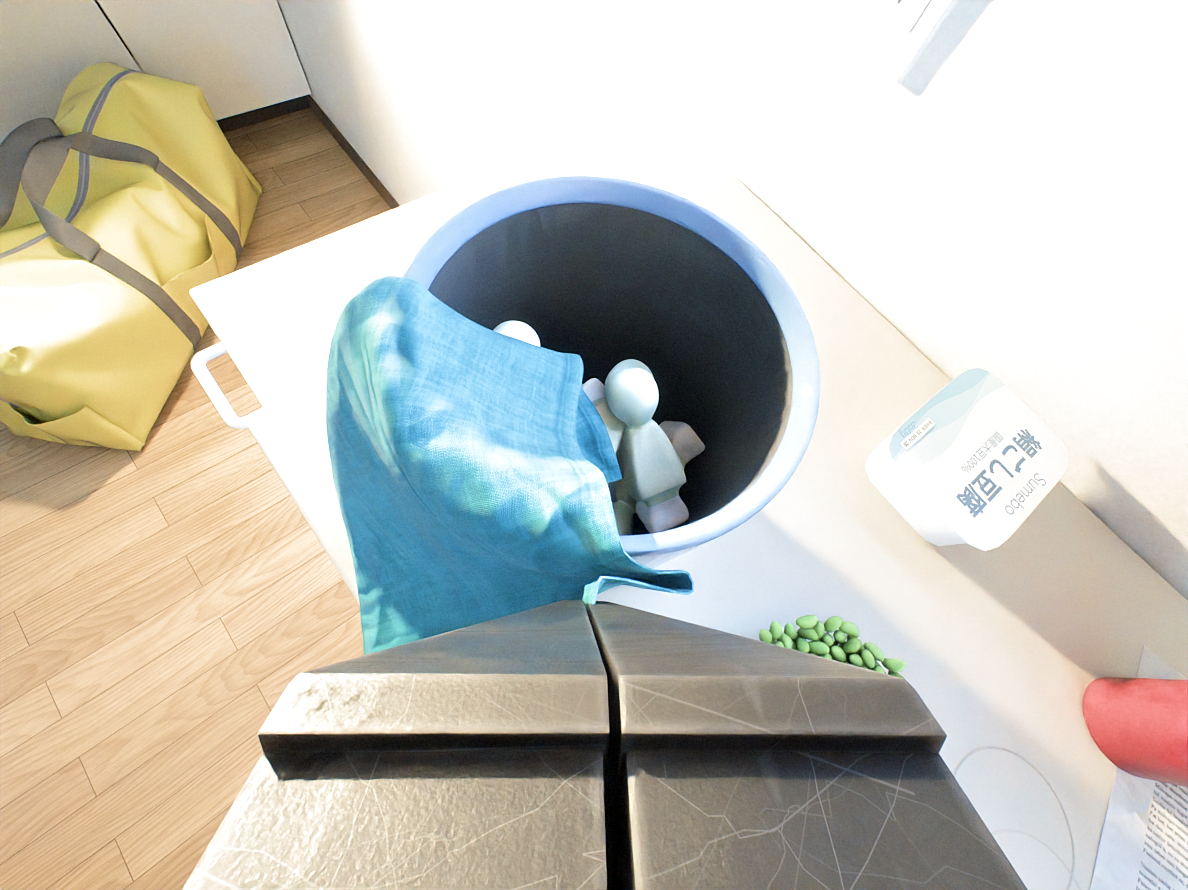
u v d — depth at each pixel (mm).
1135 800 306
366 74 1072
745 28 402
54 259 904
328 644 1006
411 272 180
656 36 469
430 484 151
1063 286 332
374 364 164
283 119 1526
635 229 232
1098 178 292
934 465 328
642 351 310
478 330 193
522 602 208
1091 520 382
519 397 192
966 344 400
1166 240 285
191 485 1081
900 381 406
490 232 208
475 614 227
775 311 210
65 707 905
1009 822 290
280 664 980
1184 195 271
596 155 627
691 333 269
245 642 985
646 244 238
